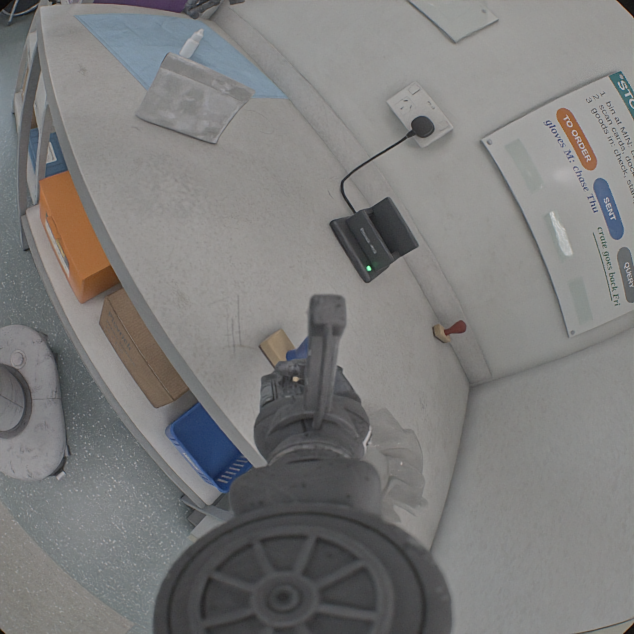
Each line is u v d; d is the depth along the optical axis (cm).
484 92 36.9
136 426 70.0
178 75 21.4
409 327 50.5
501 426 49.3
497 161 41.7
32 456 42.9
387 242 45.9
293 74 50.3
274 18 44.6
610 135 25.8
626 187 28.3
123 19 25.8
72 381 75.8
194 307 23.7
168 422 75.6
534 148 36.6
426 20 33.2
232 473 82.9
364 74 45.7
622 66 15.5
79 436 71.2
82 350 65.6
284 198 38.2
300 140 48.8
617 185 29.5
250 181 34.5
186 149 28.6
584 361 44.6
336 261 41.3
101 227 20.1
